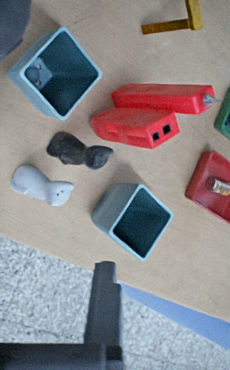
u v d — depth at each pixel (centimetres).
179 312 168.6
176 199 88.2
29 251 172.7
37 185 64.9
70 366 16.0
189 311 163.1
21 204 70.1
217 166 92.8
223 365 254.8
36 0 65.6
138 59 77.9
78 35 70.7
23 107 67.6
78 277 187.4
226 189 91.4
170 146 85.2
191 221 91.5
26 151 69.1
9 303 171.2
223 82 90.4
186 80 84.8
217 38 87.6
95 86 74.0
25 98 67.5
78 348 17.0
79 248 77.5
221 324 151.1
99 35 72.8
